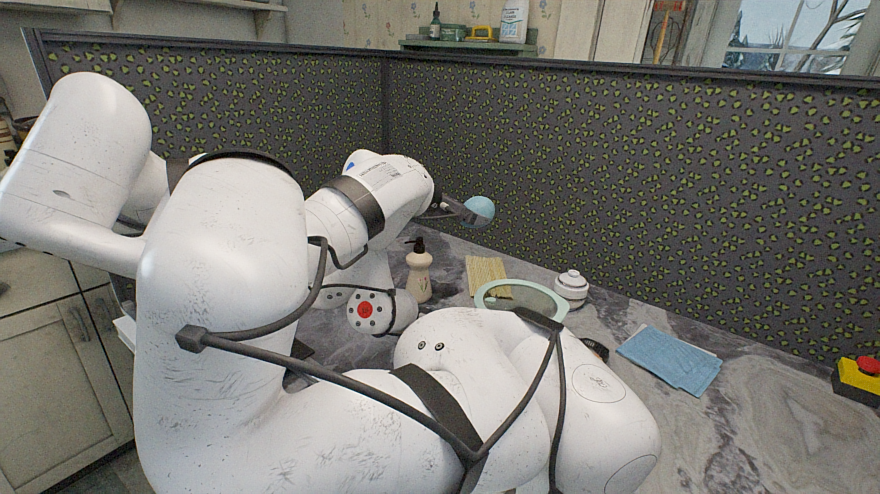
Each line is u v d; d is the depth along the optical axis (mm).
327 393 249
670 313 1083
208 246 206
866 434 749
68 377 1181
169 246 202
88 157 364
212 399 223
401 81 1388
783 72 792
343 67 1281
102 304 1168
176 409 222
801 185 845
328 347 888
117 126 378
